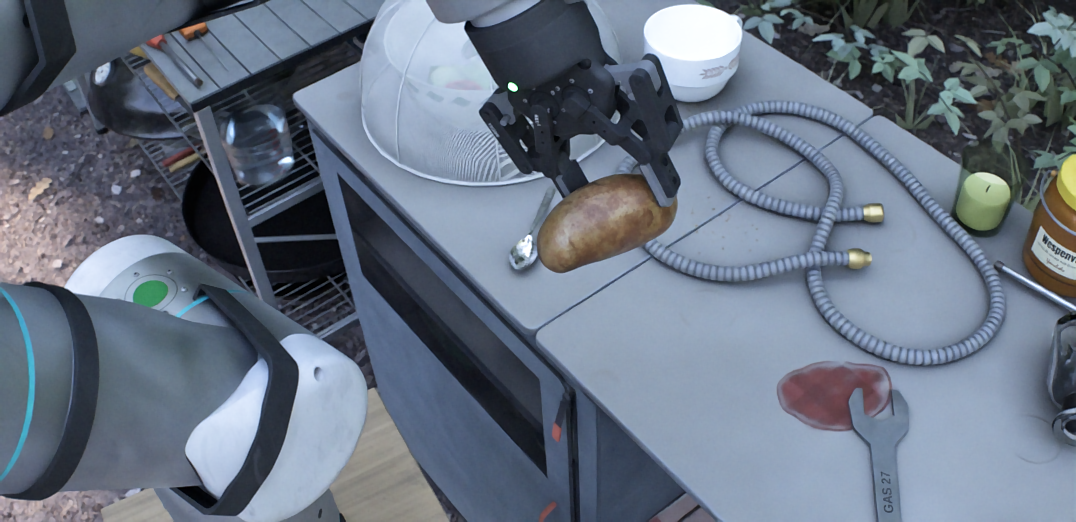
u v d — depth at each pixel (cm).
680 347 100.8
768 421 94.4
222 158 145.1
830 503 88.1
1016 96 227.8
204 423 53.9
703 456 92.2
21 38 43.9
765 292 105.1
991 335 98.2
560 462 117.1
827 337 100.7
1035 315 101.0
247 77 138.6
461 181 118.0
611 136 65.7
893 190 114.4
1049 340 98.7
